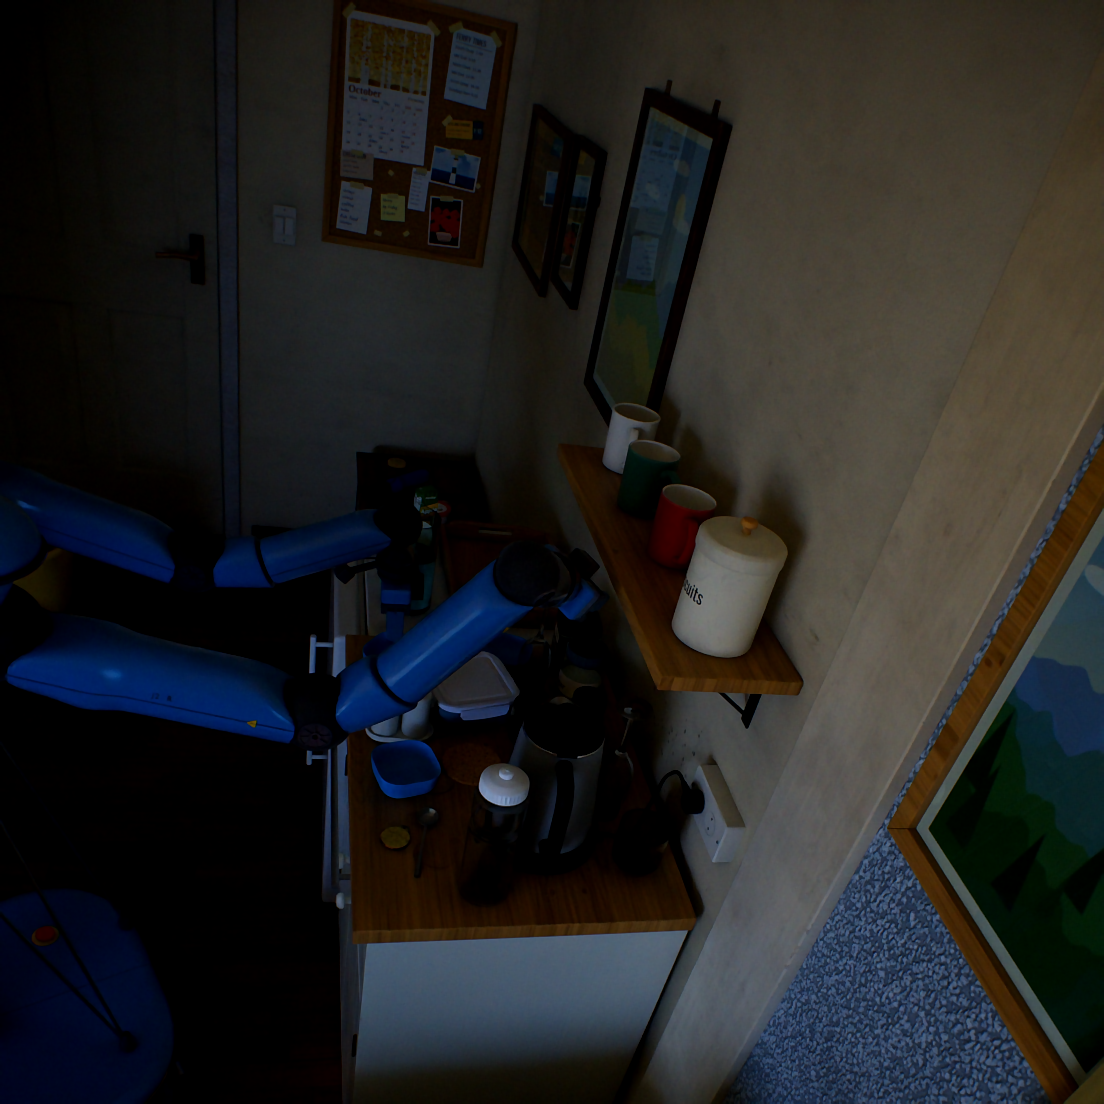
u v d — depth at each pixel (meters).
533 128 2.670
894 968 0.953
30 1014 1.652
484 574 1.075
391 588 1.515
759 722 1.260
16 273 2.832
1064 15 0.757
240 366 3.153
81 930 1.807
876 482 1.011
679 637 1.160
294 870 2.377
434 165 2.880
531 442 2.624
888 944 0.964
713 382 1.434
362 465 3.229
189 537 1.392
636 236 1.779
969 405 0.835
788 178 1.216
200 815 2.451
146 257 2.883
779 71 1.245
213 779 2.561
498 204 3.001
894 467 0.980
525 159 2.726
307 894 2.327
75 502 1.306
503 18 2.680
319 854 2.435
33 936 1.772
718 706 1.387
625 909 1.372
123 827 2.365
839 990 1.048
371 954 1.285
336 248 2.983
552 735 1.299
